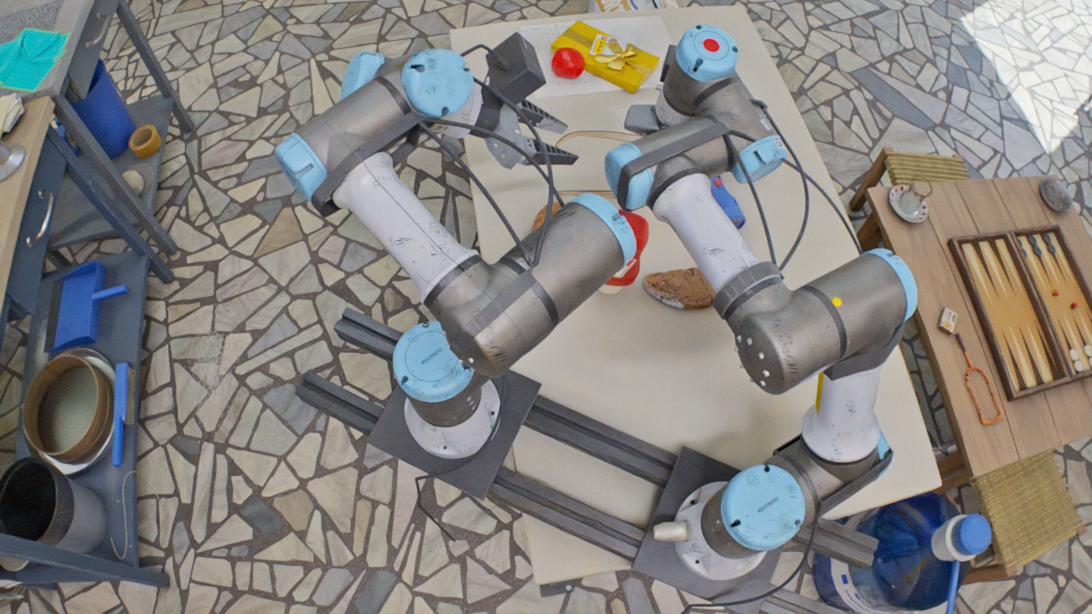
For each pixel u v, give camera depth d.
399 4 2.443
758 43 1.303
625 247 0.580
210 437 1.744
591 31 1.272
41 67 1.261
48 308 1.711
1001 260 1.385
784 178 1.156
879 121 2.203
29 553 1.024
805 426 0.714
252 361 1.835
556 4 2.427
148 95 2.297
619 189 0.646
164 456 1.717
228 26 2.440
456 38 1.302
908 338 1.854
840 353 0.557
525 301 0.543
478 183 0.565
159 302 1.916
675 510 0.878
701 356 1.018
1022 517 1.333
